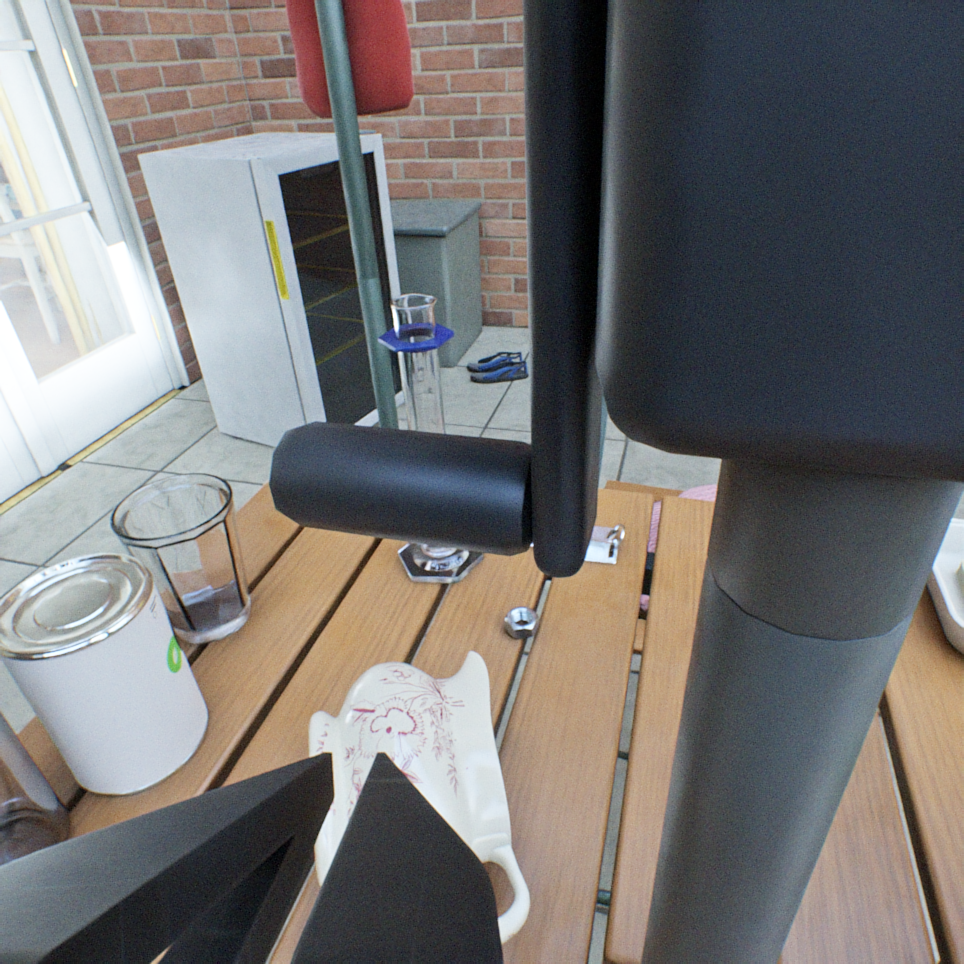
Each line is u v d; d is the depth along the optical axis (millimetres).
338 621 484
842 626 115
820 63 65
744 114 68
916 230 70
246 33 2637
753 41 65
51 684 327
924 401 78
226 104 2655
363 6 1239
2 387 1920
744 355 81
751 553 117
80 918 69
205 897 89
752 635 124
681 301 80
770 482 109
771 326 79
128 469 2115
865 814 350
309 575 528
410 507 136
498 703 419
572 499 125
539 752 389
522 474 132
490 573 520
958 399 77
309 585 518
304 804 120
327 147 1797
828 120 67
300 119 2757
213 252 1854
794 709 128
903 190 68
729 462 119
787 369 81
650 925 213
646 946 222
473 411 2337
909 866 328
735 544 121
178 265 1948
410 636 470
